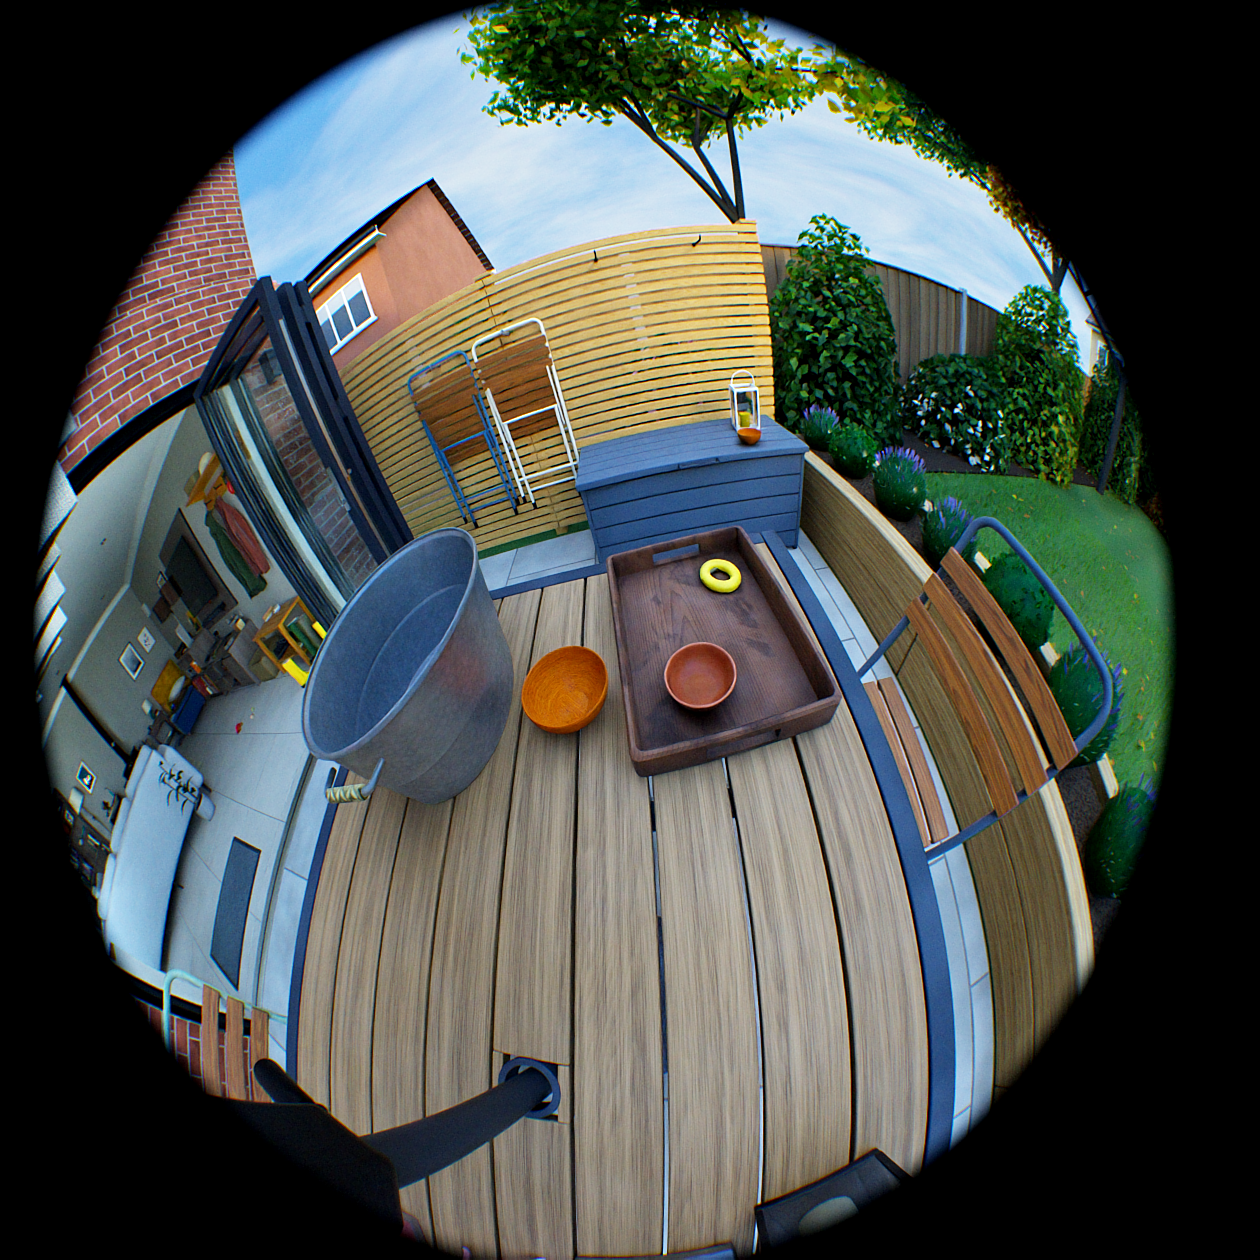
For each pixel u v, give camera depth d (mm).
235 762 1725
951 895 520
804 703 381
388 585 547
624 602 581
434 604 616
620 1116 145
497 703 458
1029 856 298
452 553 561
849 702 369
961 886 517
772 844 298
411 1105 139
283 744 1706
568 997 242
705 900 282
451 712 361
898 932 187
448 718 358
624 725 441
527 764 435
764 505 1536
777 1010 188
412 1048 196
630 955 262
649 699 447
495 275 1238
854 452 1306
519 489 2055
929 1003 118
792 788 329
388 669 549
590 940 279
